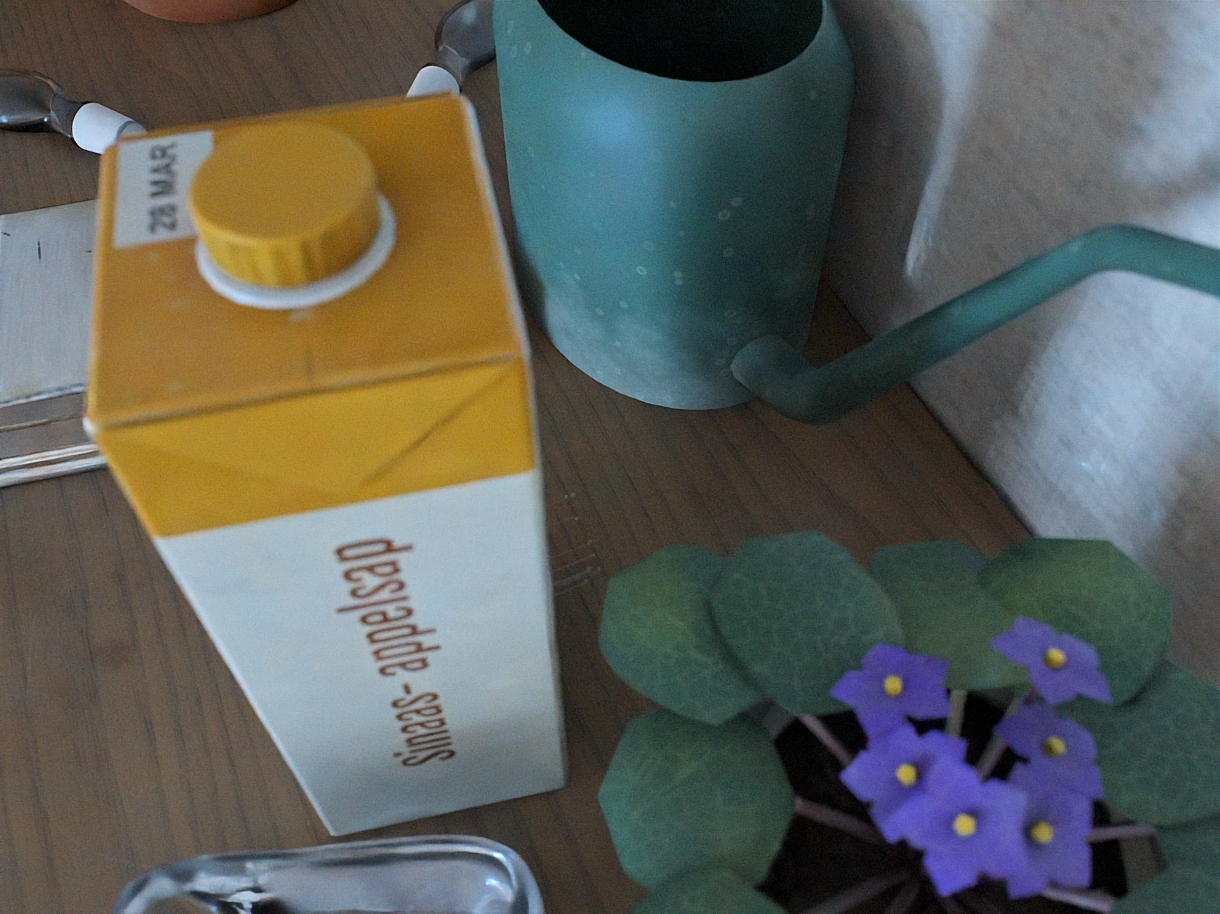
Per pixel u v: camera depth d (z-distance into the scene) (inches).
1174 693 10.15
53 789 13.85
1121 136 12.00
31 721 14.36
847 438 16.84
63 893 13.13
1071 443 14.55
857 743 10.94
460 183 8.50
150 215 8.33
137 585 15.50
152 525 8.13
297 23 23.07
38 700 14.53
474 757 12.41
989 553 15.67
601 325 16.31
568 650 14.87
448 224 8.24
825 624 10.10
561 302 16.72
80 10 23.40
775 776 9.76
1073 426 14.40
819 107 13.71
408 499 8.51
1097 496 14.44
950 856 8.24
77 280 16.51
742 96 13.24
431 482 8.41
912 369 12.49
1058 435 14.74
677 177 13.63
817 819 9.72
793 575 10.32
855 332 18.06
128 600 15.36
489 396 7.80
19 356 15.79
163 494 7.87
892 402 17.23
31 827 13.58
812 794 10.67
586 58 13.60
